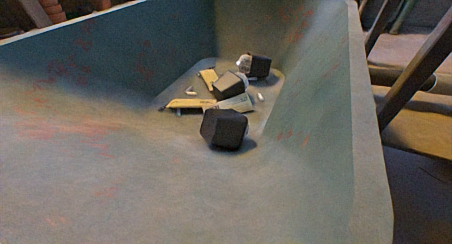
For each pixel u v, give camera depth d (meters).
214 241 0.147
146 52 0.606
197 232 0.161
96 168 0.226
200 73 0.762
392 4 0.760
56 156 0.229
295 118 0.317
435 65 0.405
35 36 0.395
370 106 0.182
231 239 0.147
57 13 1.420
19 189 0.163
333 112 0.212
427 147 0.553
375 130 0.159
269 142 0.371
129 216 0.166
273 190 0.202
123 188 0.202
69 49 0.442
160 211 0.182
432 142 0.565
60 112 0.379
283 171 0.226
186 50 0.753
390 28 1.759
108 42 0.513
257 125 0.523
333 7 0.543
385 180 0.126
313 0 0.600
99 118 0.422
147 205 0.186
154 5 0.640
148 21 0.618
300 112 0.312
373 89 0.773
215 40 0.803
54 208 0.153
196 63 0.796
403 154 0.785
